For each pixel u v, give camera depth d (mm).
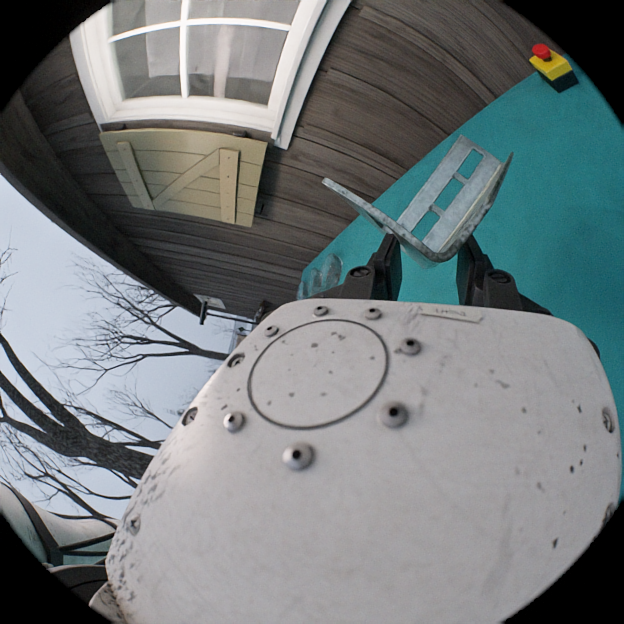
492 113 200
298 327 53
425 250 61
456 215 157
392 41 223
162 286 3008
